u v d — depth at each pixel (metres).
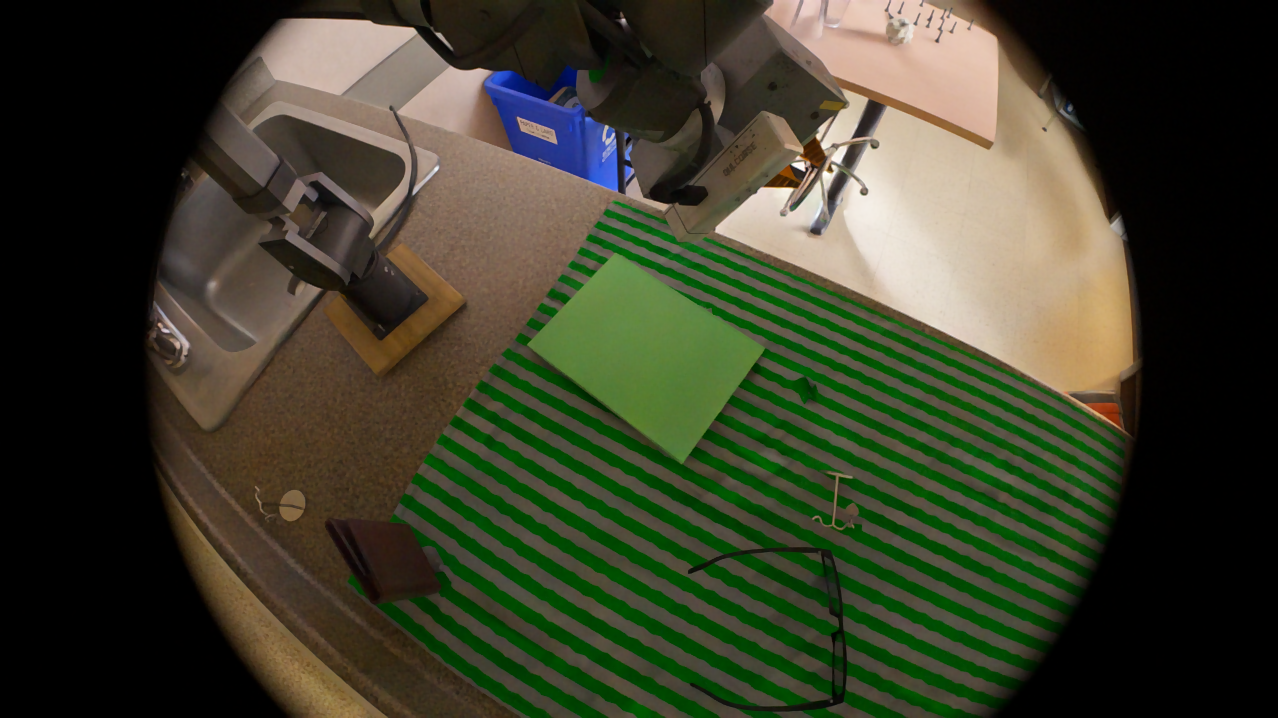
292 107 0.729
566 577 0.423
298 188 0.360
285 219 0.360
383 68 1.020
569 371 0.498
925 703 0.366
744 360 0.502
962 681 0.371
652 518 0.444
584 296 0.538
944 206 1.807
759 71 0.235
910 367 0.508
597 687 0.383
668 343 0.511
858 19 1.170
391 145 0.666
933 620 0.398
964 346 0.520
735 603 0.411
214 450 0.473
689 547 0.433
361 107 0.723
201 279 0.738
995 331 1.558
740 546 0.433
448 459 0.470
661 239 0.586
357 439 0.480
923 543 0.429
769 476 0.460
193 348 0.524
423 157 0.652
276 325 0.535
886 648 0.390
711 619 0.406
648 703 0.377
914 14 1.207
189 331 0.535
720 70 0.254
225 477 0.460
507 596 0.415
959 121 0.983
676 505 0.449
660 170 0.302
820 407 0.489
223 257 0.769
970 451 0.466
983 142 0.972
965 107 1.008
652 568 0.425
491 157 0.655
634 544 0.435
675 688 0.382
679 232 0.280
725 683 0.383
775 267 0.566
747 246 0.581
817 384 0.499
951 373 0.504
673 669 0.389
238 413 0.492
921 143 1.971
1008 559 0.417
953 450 0.467
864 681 0.379
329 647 0.331
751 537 0.436
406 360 0.519
